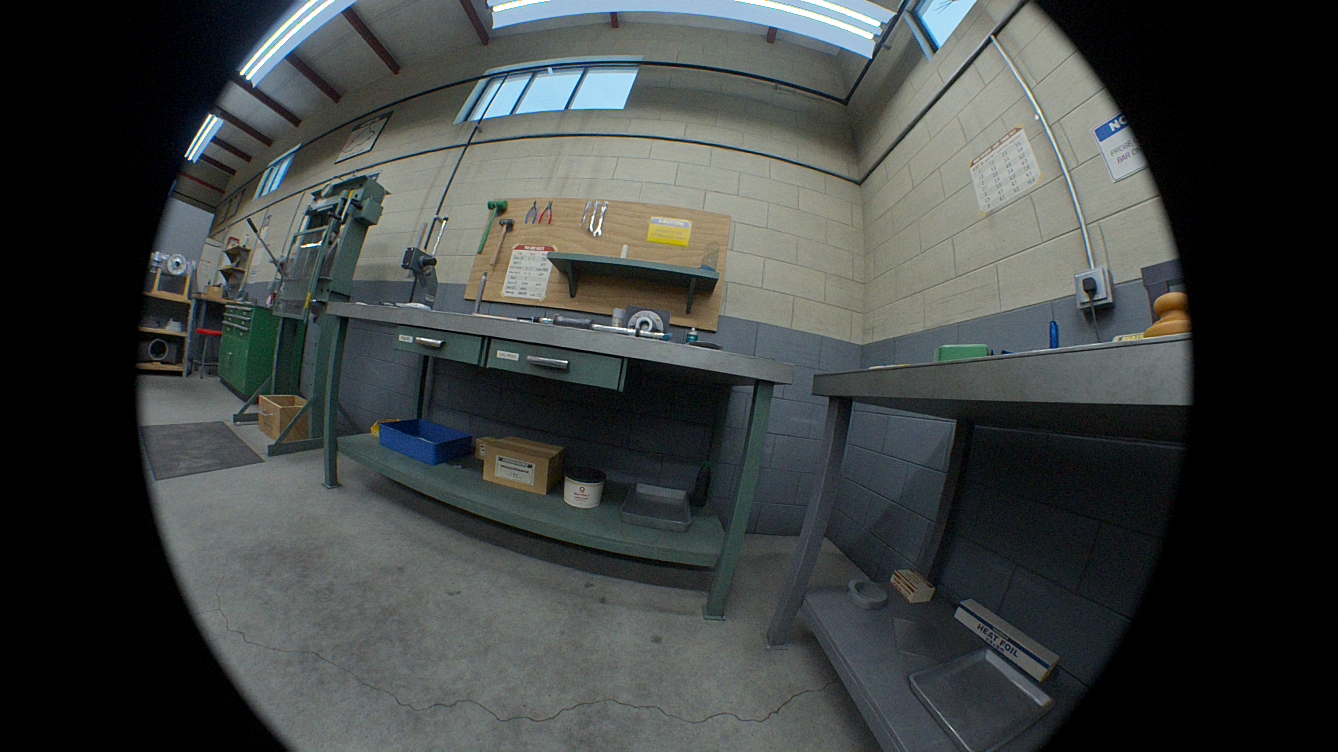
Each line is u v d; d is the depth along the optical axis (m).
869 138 1.418
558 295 1.593
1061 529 0.334
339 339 0.902
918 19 0.701
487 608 0.664
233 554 0.276
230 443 0.642
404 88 1.734
